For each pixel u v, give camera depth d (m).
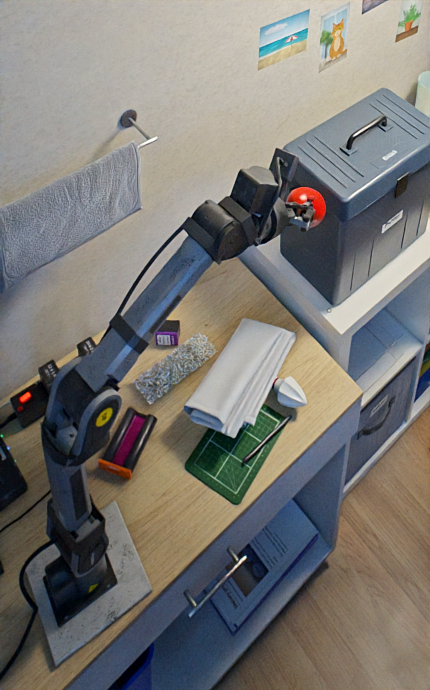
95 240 1.453
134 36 1.302
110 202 1.293
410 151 1.556
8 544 1.233
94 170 1.248
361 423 1.914
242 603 1.745
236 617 1.722
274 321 1.618
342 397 1.492
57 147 1.283
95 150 1.350
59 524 1.081
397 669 1.762
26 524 1.259
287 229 1.628
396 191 1.532
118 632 1.152
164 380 1.469
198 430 1.411
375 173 1.491
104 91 1.306
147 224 1.547
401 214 1.632
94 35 1.238
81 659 1.122
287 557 1.829
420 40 2.073
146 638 1.235
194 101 1.490
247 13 1.493
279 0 1.549
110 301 1.567
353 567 1.922
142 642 1.230
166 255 1.640
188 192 1.601
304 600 1.854
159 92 1.406
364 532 1.991
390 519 2.023
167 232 1.608
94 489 1.312
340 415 1.465
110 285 1.544
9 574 1.200
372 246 1.594
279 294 1.706
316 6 1.652
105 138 1.356
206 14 1.409
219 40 1.467
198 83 1.476
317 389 1.500
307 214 1.263
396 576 1.915
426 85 2.121
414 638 1.814
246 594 1.760
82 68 1.249
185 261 1.055
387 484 2.095
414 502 2.064
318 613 1.835
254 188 1.105
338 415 1.461
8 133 1.197
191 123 1.512
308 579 1.891
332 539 1.856
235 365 1.451
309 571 1.835
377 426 1.954
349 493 2.066
